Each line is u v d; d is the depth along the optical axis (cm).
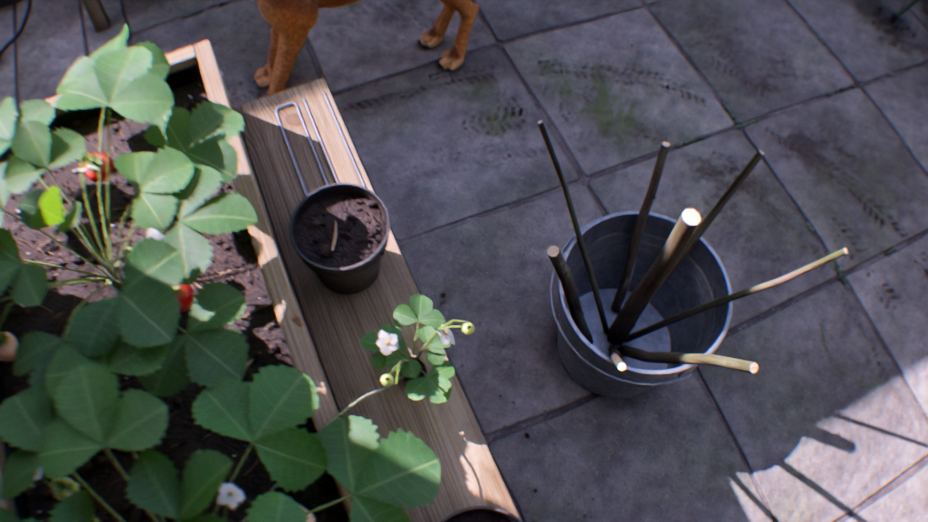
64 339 48.6
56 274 62.0
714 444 134.6
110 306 47.4
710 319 126.3
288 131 80.1
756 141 168.6
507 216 157.6
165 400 57.2
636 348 134.8
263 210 62.1
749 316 147.1
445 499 62.0
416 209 158.3
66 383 41.1
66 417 40.4
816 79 179.4
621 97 173.9
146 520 52.8
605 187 161.4
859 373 141.2
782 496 129.5
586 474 132.1
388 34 182.5
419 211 158.0
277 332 59.8
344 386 66.7
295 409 47.4
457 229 155.9
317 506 53.7
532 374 141.2
